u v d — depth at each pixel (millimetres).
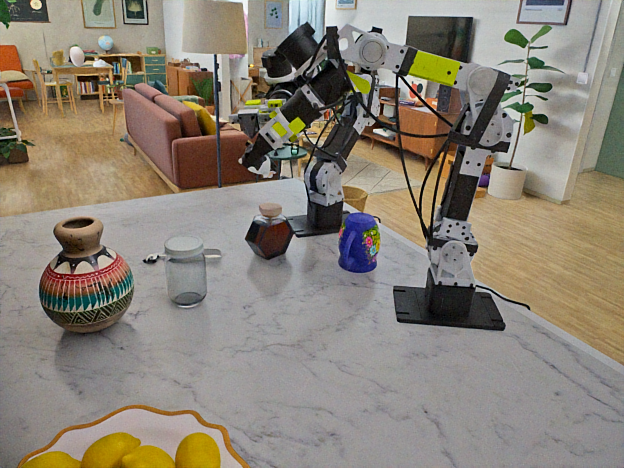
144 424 635
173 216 1362
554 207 4159
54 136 5850
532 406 720
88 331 817
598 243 3465
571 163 4068
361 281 1059
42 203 3750
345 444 642
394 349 839
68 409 676
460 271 888
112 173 4541
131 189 4138
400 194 4305
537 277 2938
